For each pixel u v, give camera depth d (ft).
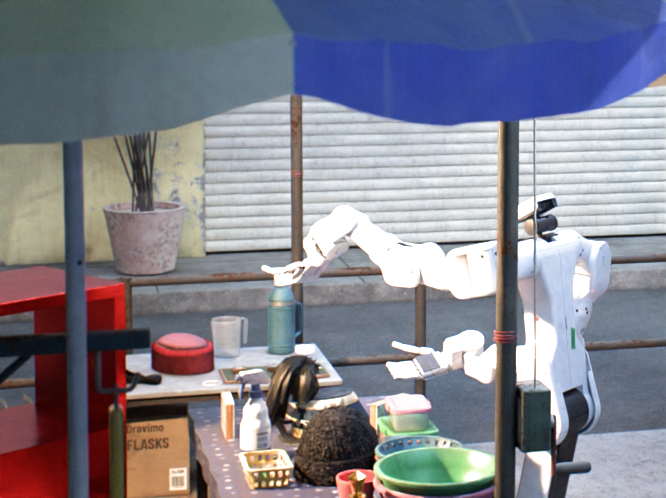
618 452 24.664
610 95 6.475
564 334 15.965
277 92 5.250
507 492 12.708
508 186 12.433
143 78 5.208
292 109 22.998
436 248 16.072
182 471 21.136
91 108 5.201
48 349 7.975
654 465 24.074
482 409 26.875
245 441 15.565
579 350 16.176
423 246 16.110
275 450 15.327
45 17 5.315
